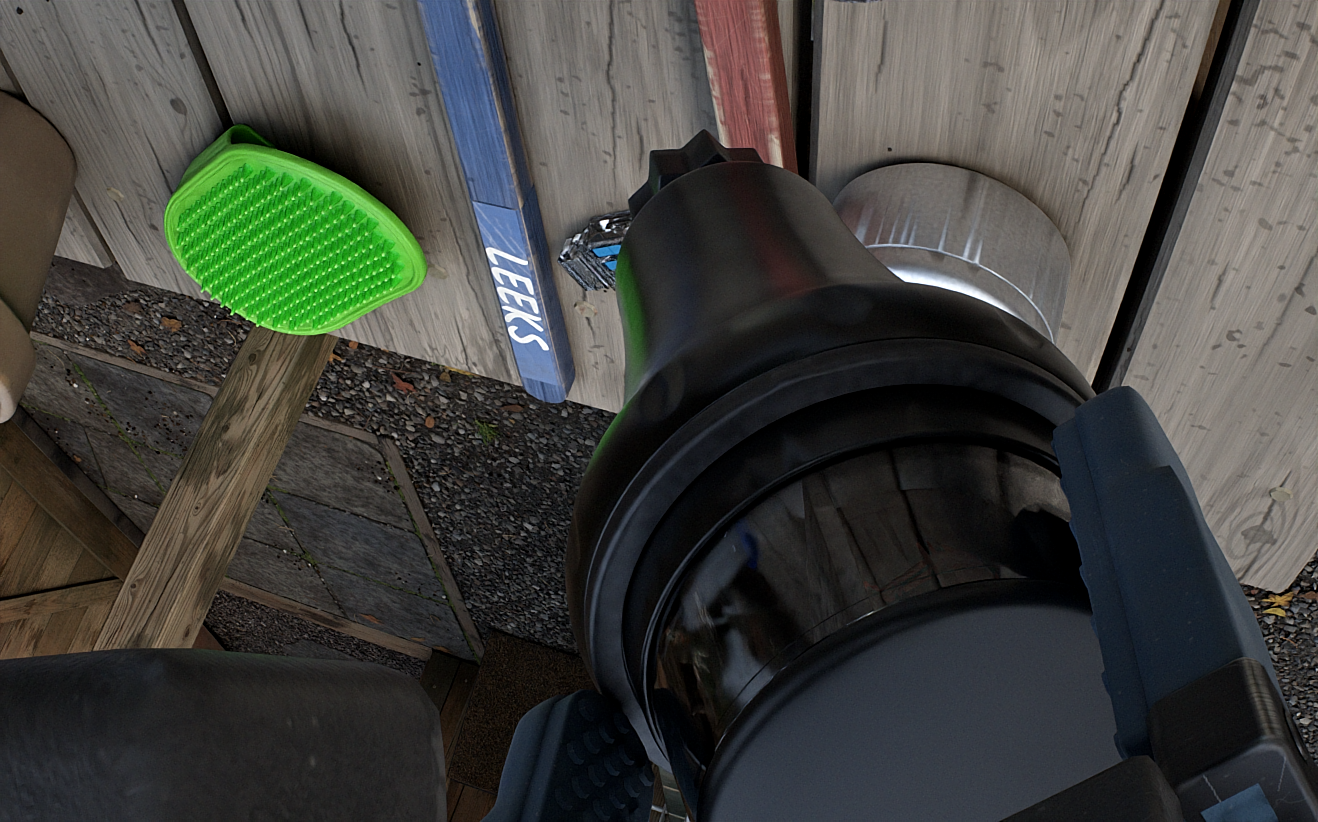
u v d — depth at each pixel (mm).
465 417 2594
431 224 486
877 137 377
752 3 333
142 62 456
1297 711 2491
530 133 425
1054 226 375
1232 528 478
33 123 498
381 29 404
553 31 382
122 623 1712
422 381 2513
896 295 177
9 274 480
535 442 2581
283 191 453
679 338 201
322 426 2830
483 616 3511
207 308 2574
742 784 152
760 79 355
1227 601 116
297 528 3417
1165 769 102
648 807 183
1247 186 341
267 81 444
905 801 158
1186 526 126
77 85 481
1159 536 127
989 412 170
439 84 399
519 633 3524
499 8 381
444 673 3850
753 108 365
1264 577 498
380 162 463
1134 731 110
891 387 171
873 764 154
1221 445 439
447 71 392
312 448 2949
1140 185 356
